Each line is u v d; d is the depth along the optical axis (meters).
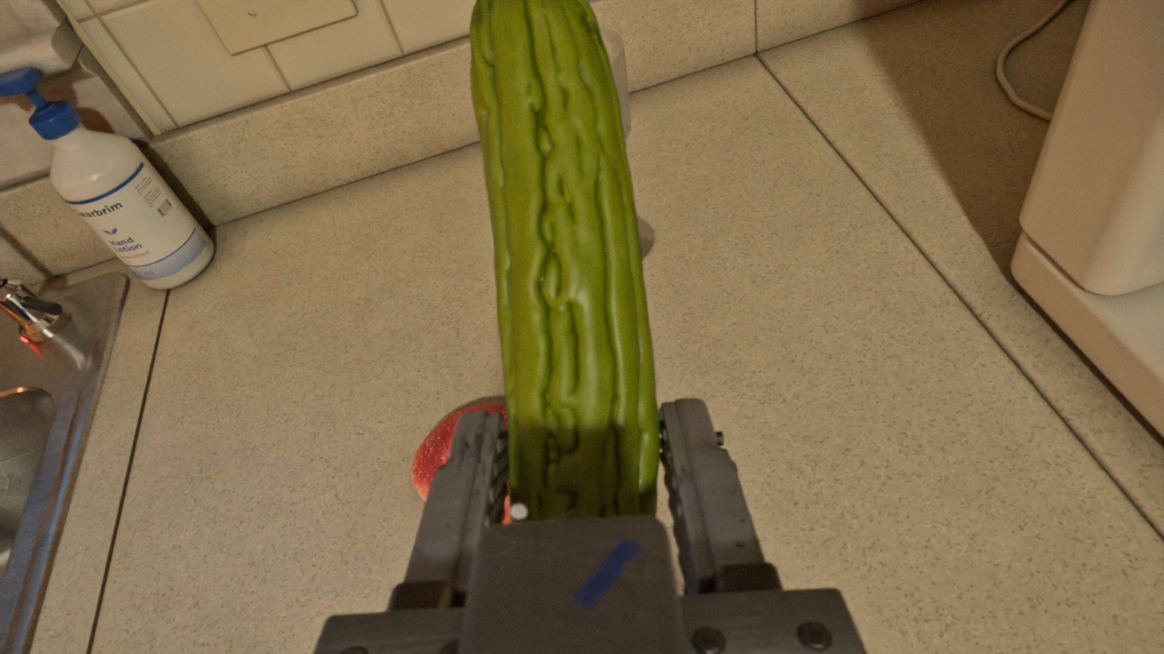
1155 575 0.362
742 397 0.477
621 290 0.158
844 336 0.491
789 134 0.638
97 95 0.618
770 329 0.507
